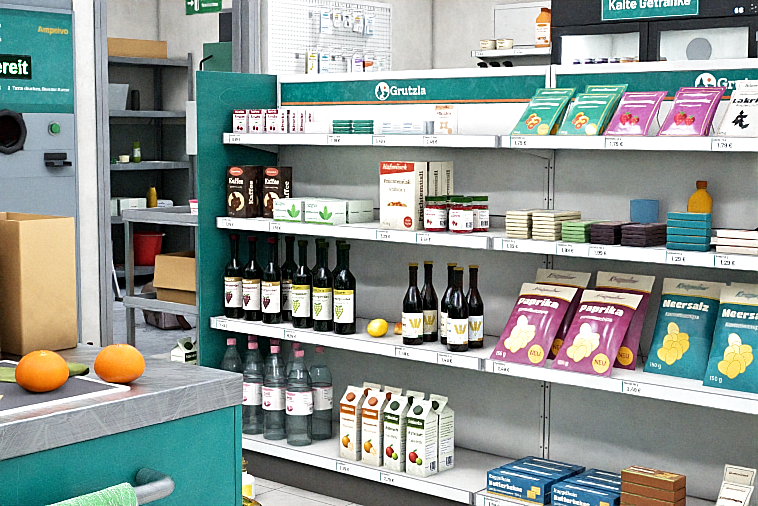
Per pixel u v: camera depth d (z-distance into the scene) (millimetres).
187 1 9477
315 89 4388
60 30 5724
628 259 3270
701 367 3279
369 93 4225
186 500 1512
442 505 3695
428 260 4117
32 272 1681
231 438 1565
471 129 3959
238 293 4300
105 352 1488
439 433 3788
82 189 5910
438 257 4088
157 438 1468
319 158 4403
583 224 3391
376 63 7461
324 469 4005
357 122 3944
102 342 6056
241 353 4465
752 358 3120
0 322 1705
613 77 3611
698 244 3171
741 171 3379
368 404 3873
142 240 9381
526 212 3512
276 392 4149
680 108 3241
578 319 3455
